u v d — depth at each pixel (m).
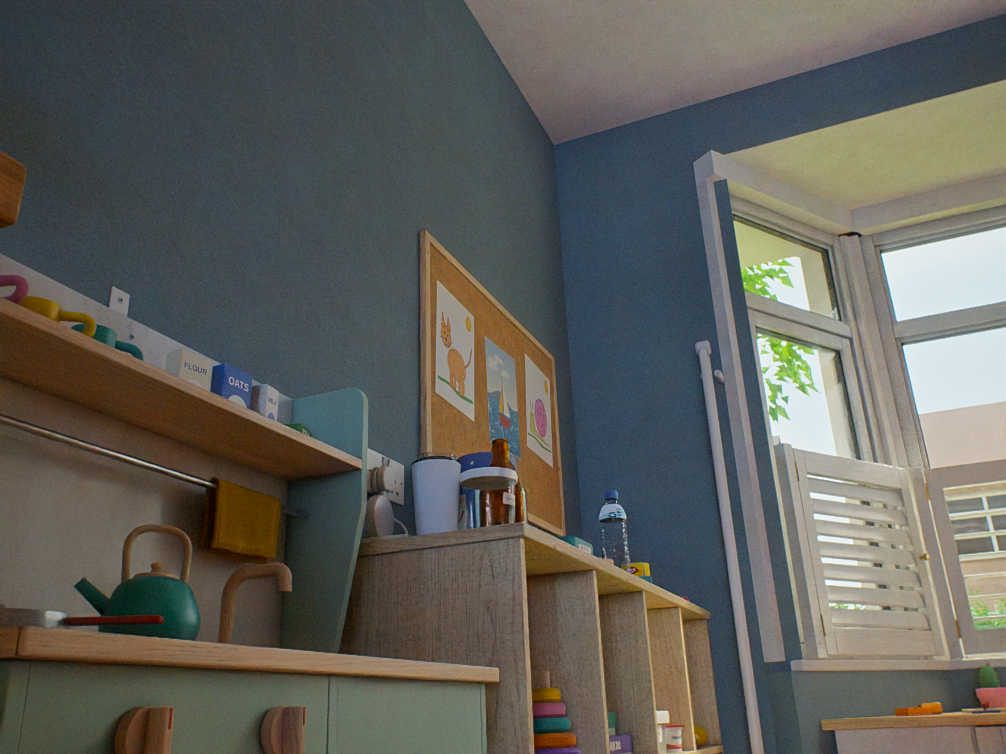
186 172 1.342
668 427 2.868
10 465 0.936
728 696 2.530
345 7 1.952
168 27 1.365
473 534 1.347
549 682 1.518
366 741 0.887
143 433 1.121
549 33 2.875
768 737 2.454
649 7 2.787
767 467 2.699
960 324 3.242
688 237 3.067
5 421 0.893
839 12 2.839
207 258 1.351
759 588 2.581
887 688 2.645
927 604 2.832
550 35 2.884
